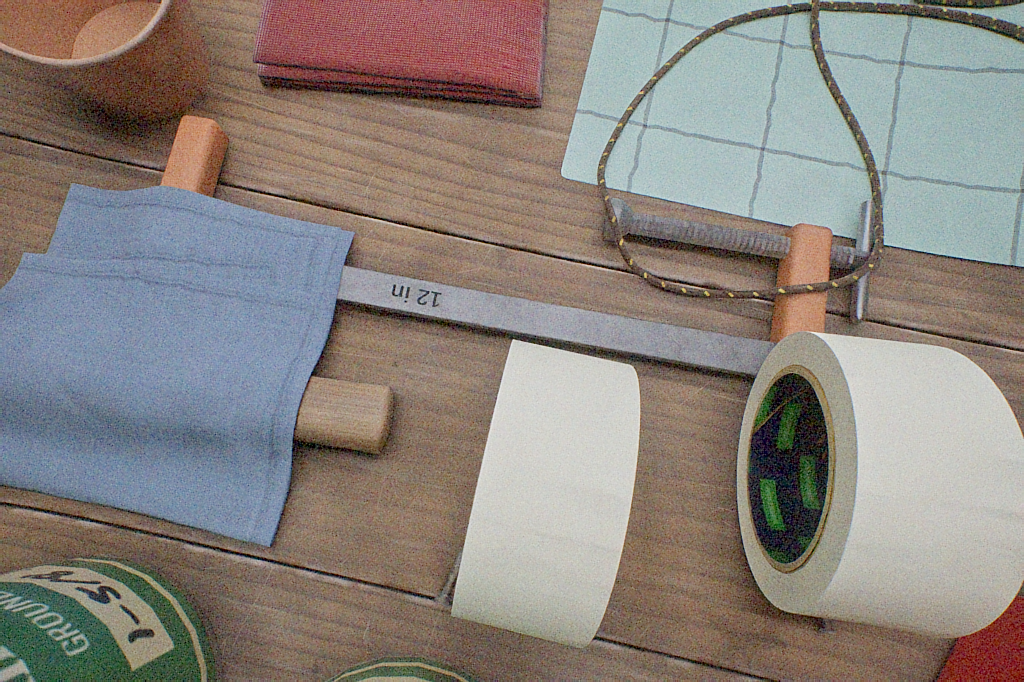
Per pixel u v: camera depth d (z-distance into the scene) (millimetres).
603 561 196
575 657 291
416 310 312
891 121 349
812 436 290
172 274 306
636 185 340
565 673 290
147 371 281
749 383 319
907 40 359
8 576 243
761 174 342
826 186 340
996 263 333
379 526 303
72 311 305
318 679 288
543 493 197
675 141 346
